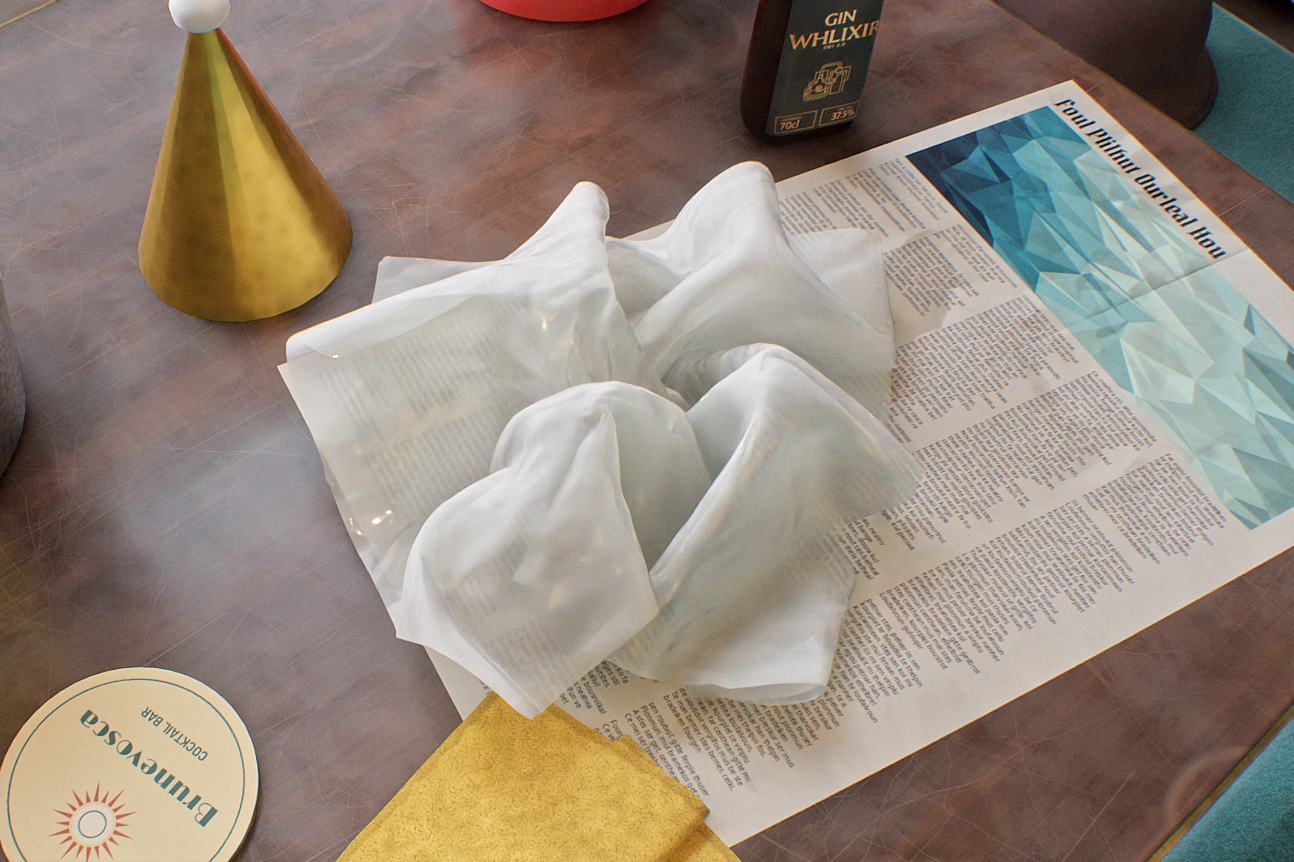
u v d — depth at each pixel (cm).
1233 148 105.3
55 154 65.5
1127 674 49.4
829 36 59.4
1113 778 47.2
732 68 68.2
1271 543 52.3
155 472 55.1
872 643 50.3
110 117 66.9
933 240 61.4
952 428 55.6
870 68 68.1
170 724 48.5
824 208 62.6
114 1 72.1
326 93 67.5
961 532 52.9
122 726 48.5
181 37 70.2
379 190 63.6
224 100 53.3
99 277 61.0
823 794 47.1
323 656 50.4
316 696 49.5
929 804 46.8
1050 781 47.2
